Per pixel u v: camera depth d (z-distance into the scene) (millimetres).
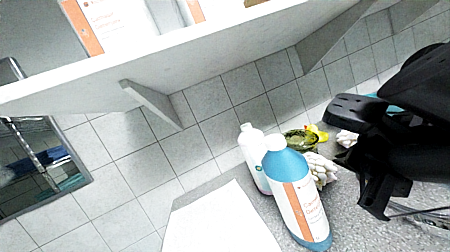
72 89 181
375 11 651
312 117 645
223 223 328
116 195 485
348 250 201
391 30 715
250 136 332
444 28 805
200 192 492
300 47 577
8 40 395
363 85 700
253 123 581
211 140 546
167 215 530
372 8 539
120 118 470
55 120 430
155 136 501
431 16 773
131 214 501
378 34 696
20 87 151
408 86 88
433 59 89
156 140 501
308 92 630
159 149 505
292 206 203
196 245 303
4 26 391
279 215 293
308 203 194
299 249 225
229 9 256
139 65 194
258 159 329
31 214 435
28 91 152
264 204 335
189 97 515
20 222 430
